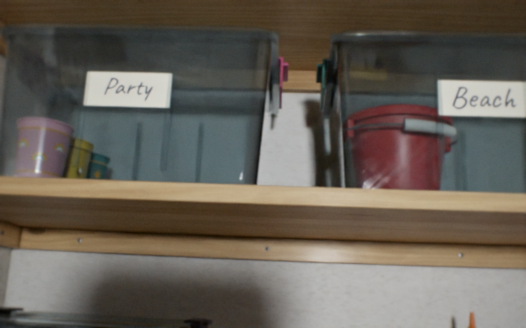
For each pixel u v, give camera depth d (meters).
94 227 0.865
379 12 0.755
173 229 0.840
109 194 0.595
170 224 0.784
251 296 0.880
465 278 0.871
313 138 0.945
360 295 0.872
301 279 0.884
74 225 0.853
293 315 0.869
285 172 0.932
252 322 0.870
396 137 0.666
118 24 0.823
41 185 0.602
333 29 0.810
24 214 0.757
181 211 0.661
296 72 0.958
